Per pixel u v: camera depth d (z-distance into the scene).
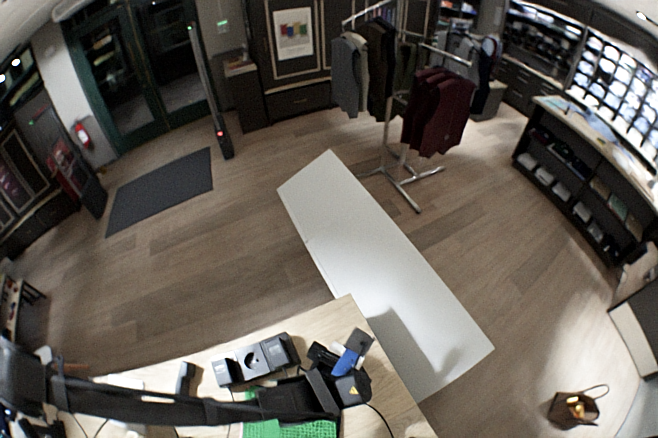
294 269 1.716
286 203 1.173
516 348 1.274
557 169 2.176
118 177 2.470
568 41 2.255
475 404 1.074
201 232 1.909
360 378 0.323
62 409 0.067
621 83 1.712
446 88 1.122
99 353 1.081
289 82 2.657
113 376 0.391
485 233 1.908
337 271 0.929
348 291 0.879
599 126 1.546
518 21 2.900
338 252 0.964
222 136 2.314
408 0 2.384
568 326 1.298
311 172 1.207
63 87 1.442
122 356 1.130
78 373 0.887
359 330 0.398
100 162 2.555
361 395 0.295
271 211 2.061
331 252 0.974
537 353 1.219
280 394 0.260
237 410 0.220
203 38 2.360
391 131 2.875
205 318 1.439
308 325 0.583
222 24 2.336
